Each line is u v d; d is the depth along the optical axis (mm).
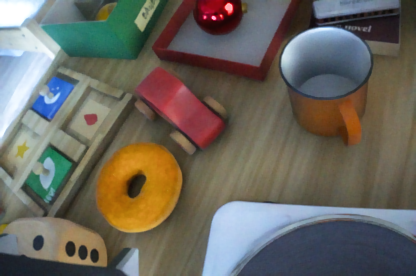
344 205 304
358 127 271
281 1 442
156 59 469
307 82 372
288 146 349
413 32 360
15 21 1432
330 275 231
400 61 349
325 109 290
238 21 413
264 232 279
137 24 468
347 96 273
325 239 244
